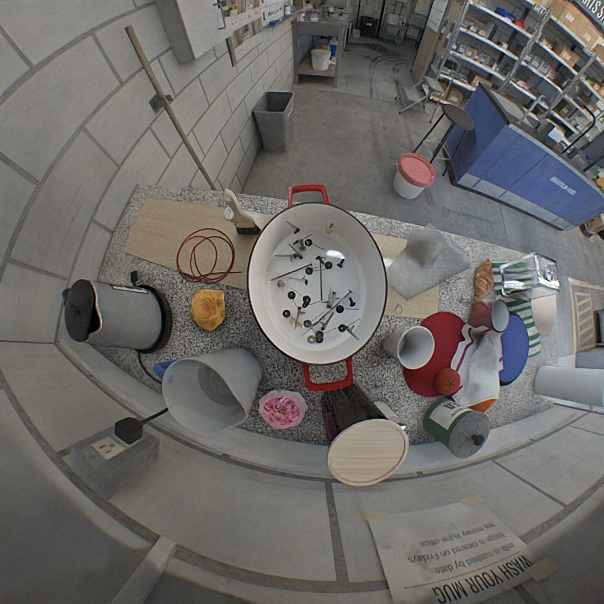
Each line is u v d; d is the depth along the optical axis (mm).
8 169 139
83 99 271
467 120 1142
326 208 415
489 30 1075
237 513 115
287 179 1664
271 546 74
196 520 85
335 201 1585
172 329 410
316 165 1721
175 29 410
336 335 407
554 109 1298
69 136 273
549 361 325
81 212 372
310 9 1804
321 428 333
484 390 288
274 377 381
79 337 193
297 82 2286
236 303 441
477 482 137
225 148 1201
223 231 503
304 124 1941
